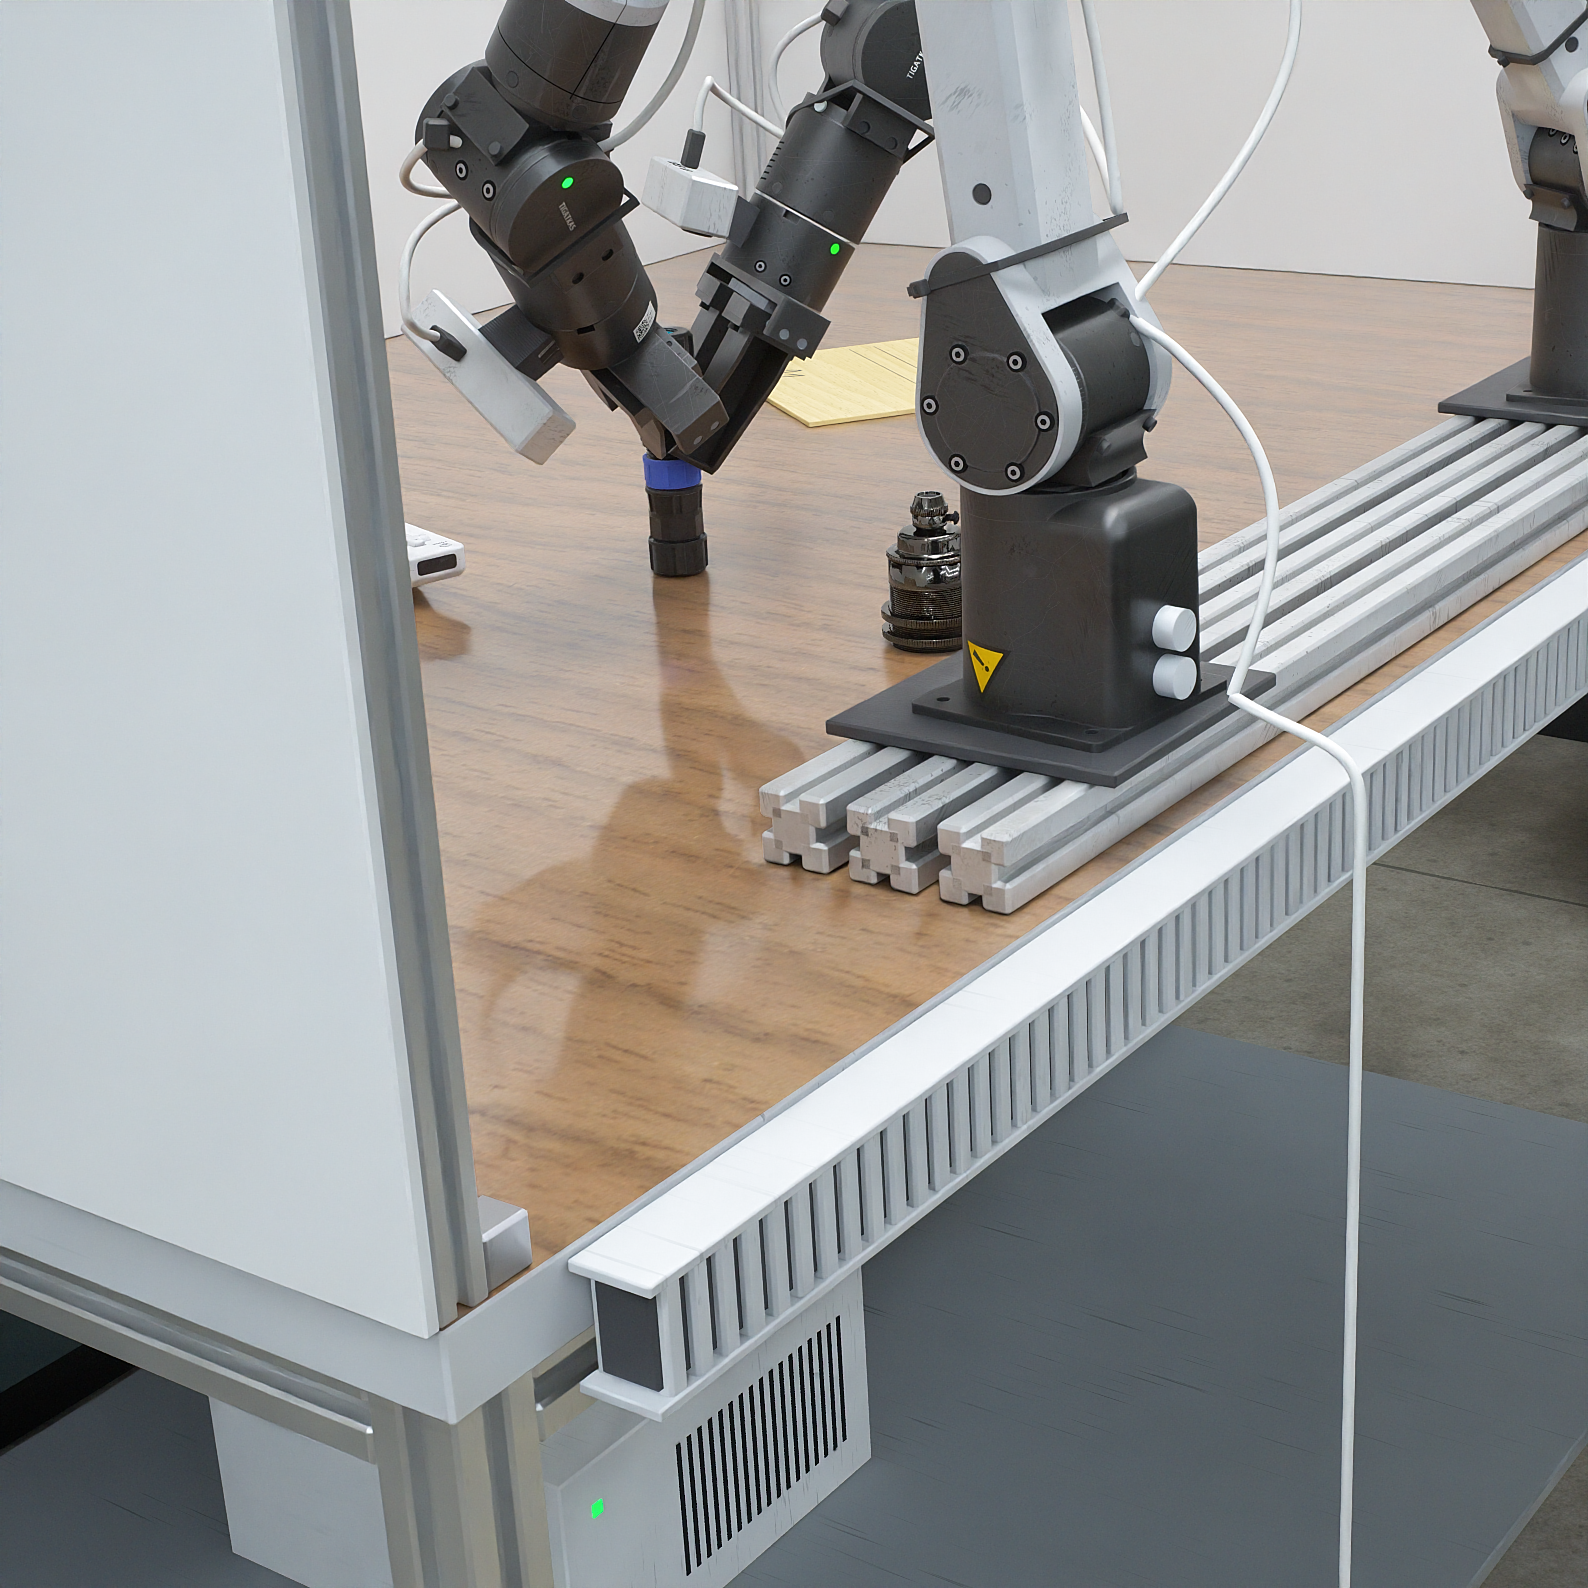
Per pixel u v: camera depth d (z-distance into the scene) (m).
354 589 0.671
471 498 1.574
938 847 0.991
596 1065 0.889
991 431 1.012
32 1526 1.758
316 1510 1.652
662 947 0.974
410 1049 0.715
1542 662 1.254
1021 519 1.033
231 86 0.632
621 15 1.076
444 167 1.134
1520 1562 2.010
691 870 1.038
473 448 1.687
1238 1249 1.999
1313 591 1.235
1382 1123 2.164
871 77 1.319
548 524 1.512
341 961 0.709
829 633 1.302
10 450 0.722
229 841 0.720
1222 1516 1.703
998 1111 0.913
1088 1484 1.742
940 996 0.928
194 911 0.738
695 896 1.015
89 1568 1.714
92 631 0.726
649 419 1.263
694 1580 1.635
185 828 0.729
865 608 1.336
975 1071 0.896
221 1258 0.782
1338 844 1.101
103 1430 1.857
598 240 1.157
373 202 1.986
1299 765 1.116
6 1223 0.854
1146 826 1.055
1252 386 1.731
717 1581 1.656
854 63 1.326
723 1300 0.798
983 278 0.994
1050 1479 1.749
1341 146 2.019
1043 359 0.992
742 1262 0.805
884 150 1.343
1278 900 1.063
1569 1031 2.805
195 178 0.649
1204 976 1.021
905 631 1.267
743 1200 0.808
